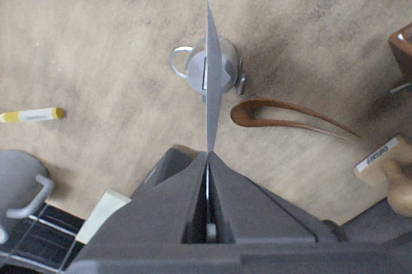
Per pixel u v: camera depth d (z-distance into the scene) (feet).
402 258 0.961
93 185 1.264
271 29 0.748
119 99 0.953
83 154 1.145
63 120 1.045
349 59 0.768
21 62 0.910
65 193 1.332
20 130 1.109
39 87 0.964
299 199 1.145
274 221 0.195
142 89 0.916
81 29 0.814
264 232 0.180
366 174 0.945
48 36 0.841
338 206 1.141
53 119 1.048
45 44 0.859
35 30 0.834
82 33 0.822
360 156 0.970
